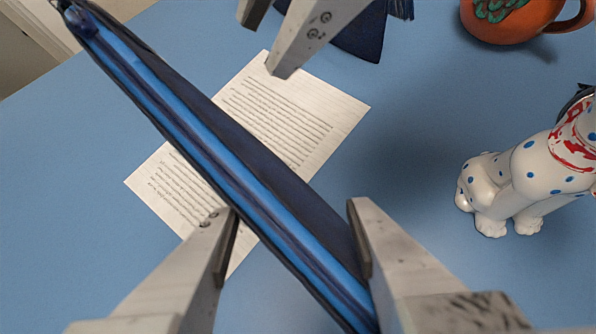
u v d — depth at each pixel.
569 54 0.420
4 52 1.759
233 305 0.335
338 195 0.375
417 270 0.071
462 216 0.346
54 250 0.390
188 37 0.533
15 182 0.444
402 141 0.395
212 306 0.081
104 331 0.057
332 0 0.087
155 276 0.076
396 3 0.347
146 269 0.365
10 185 0.443
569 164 0.220
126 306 0.067
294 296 0.332
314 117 0.428
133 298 0.069
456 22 0.471
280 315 0.325
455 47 0.450
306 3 0.090
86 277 0.370
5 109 0.511
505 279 0.314
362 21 0.399
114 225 0.395
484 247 0.329
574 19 0.362
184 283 0.072
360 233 0.093
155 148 0.440
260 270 0.348
